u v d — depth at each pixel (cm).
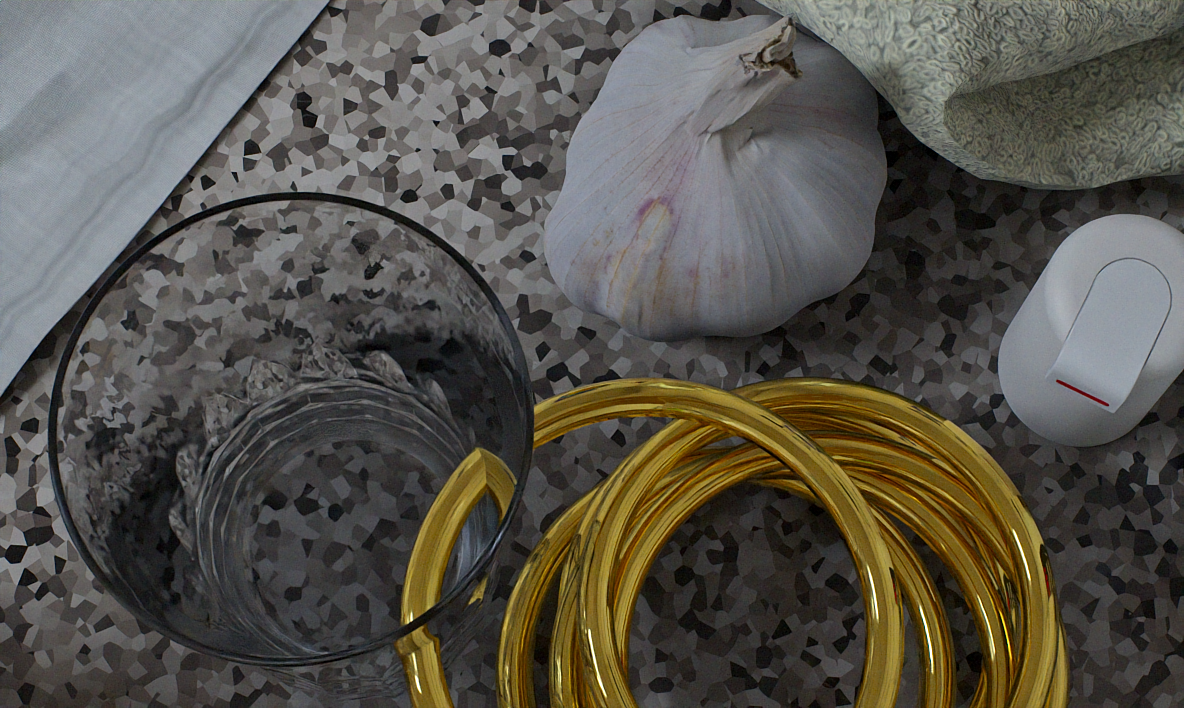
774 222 39.8
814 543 42.7
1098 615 42.4
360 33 45.2
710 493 40.0
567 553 40.9
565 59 45.0
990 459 39.8
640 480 39.3
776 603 42.4
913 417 39.9
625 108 40.5
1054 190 44.4
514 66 45.0
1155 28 41.2
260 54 44.9
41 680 42.1
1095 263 39.0
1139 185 44.4
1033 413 42.5
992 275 44.0
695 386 38.2
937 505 40.8
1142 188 44.4
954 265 44.0
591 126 41.0
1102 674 42.1
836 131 40.3
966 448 39.8
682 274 40.1
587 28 45.2
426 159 44.5
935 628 41.1
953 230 44.2
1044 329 39.6
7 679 42.1
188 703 42.0
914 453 40.4
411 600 36.9
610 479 41.2
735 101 38.7
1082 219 44.3
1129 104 42.4
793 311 41.2
